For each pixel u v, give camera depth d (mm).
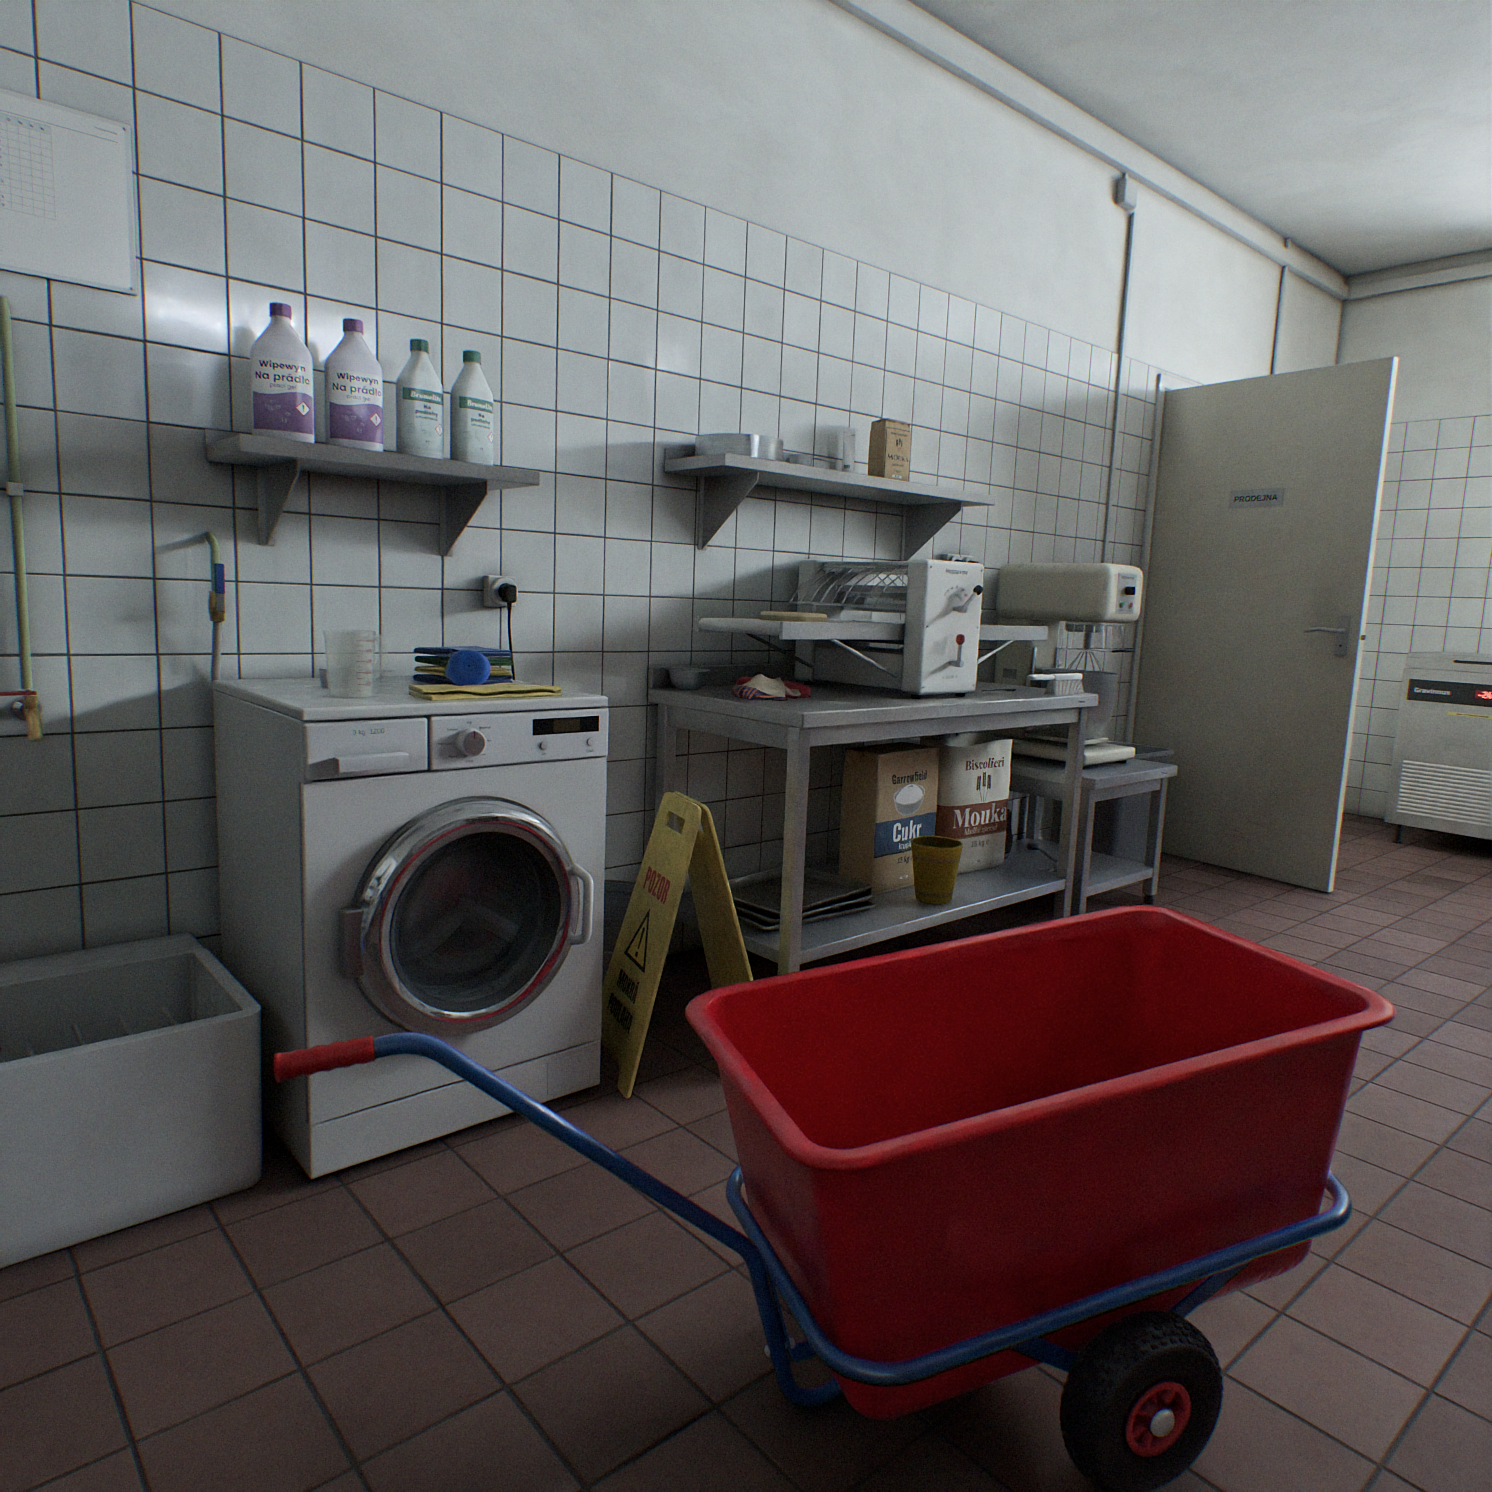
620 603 2747
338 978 1780
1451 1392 1428
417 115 2236
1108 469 4231
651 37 2591
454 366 2363
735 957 2304
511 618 2542
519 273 2439
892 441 3130
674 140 2675
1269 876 4170
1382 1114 2226
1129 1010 1705
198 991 2010
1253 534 4152
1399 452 5384
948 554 3578
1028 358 3779
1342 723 3912
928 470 3495
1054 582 3545
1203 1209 1286
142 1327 1452
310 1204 1753
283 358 1974
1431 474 5280
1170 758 4499
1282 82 3548
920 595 2757
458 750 1867
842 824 3068
